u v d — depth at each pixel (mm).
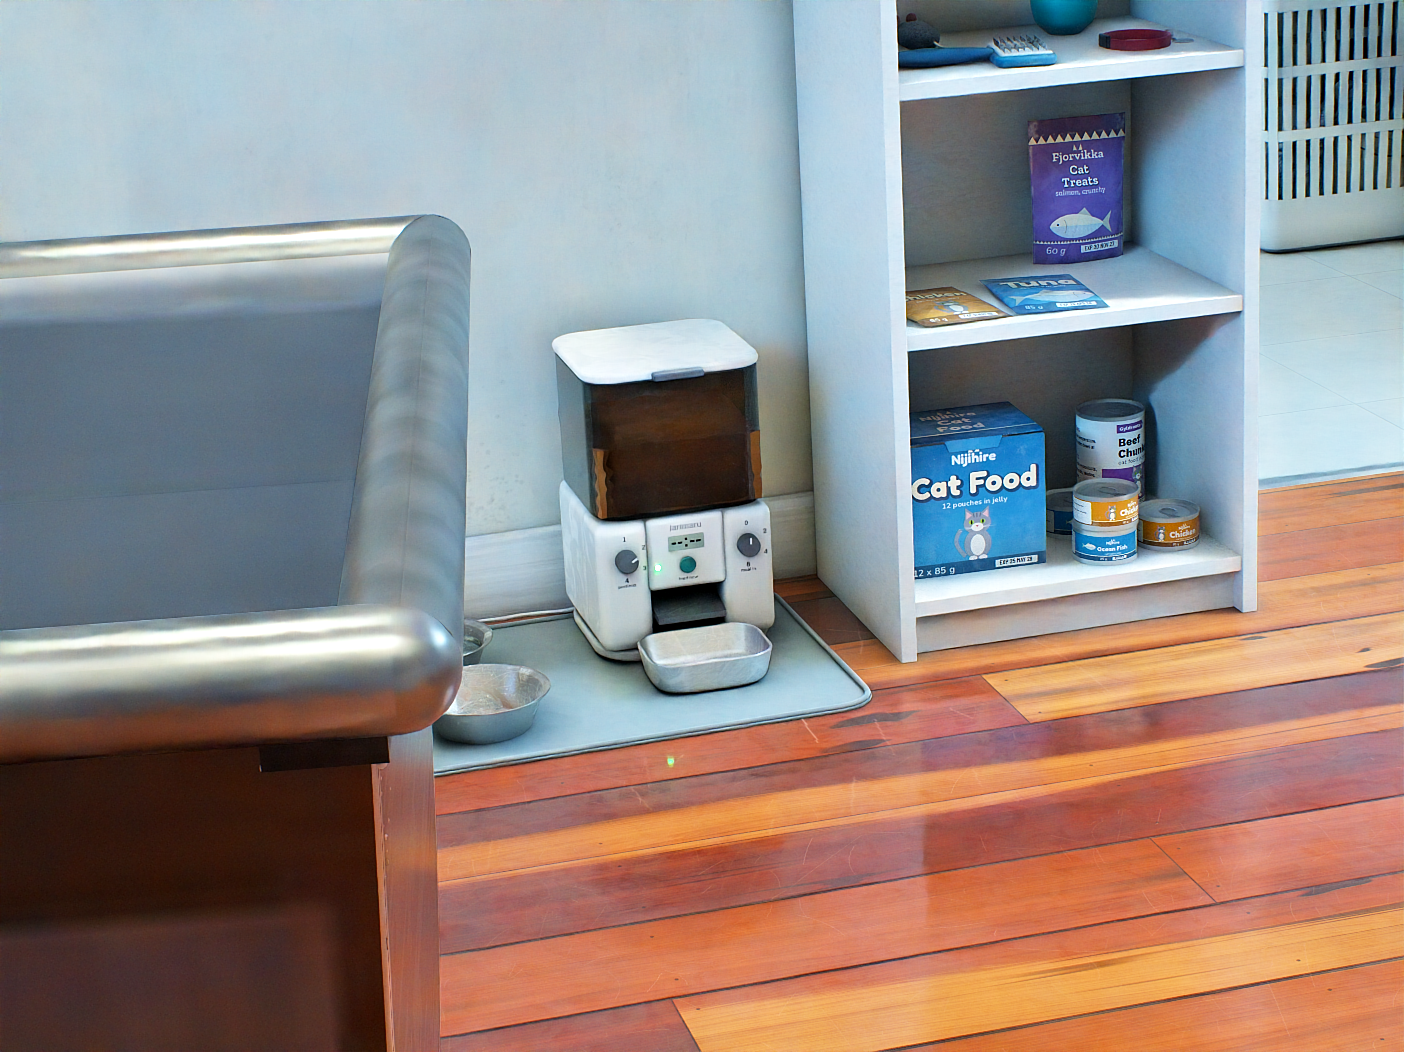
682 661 2830
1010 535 2873
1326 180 4345
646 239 2936
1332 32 4271
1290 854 2352
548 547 2992
